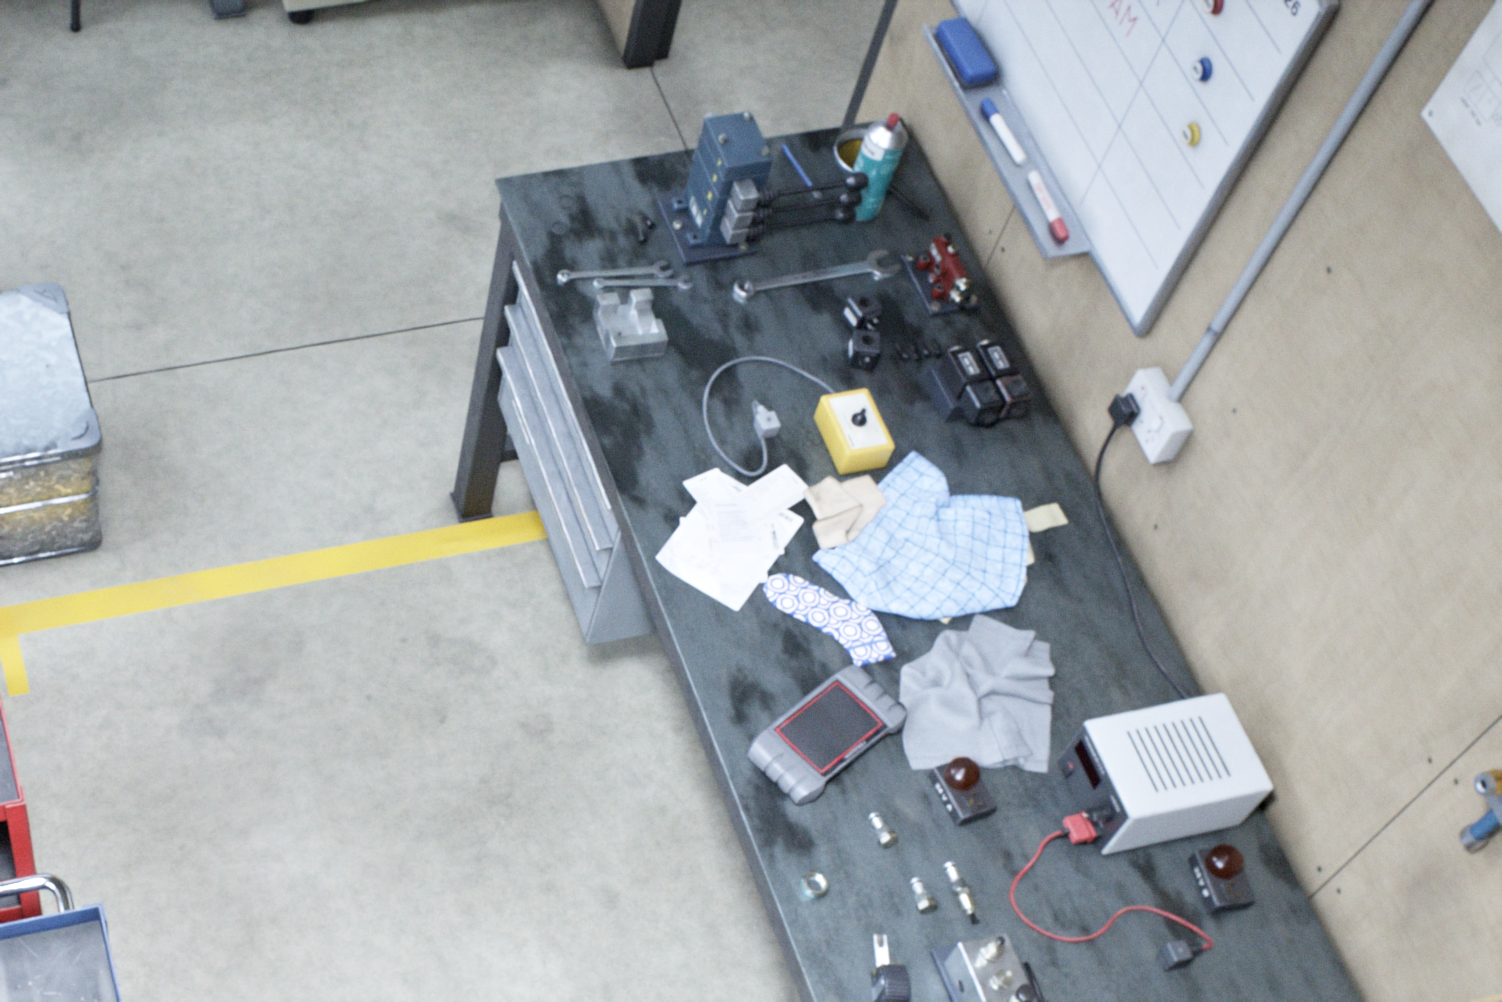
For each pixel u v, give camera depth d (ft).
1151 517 10.739
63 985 9.709
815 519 10.902
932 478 11.015
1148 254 10.254
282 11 16.683
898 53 12.352
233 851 13.081
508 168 16.004
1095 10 10.294
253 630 13.872
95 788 13.239
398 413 14.811
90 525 13.882
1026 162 10.976
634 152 16.160
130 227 15.502
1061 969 9.736
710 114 11.514
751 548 10.780
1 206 15.529
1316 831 9.913
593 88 16.467
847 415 11.015
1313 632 9.653
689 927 13.008
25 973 9.727
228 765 13.373
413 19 16.723
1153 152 10.058
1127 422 10.508
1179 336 10.215
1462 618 8.695
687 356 11.380
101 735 13.425
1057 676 10.518
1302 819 9.999
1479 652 8.637
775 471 11.035
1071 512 11.018
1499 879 8.777
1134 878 9.989
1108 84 10.306
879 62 12.595
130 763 13.340
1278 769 10.107
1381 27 8.500
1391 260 8.699
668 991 12.792
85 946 9.809
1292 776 10.011
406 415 14.806
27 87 16.126
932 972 9.691
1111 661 10.580
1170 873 10.013
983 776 10.213
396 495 14.467
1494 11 7.892
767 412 11.116
